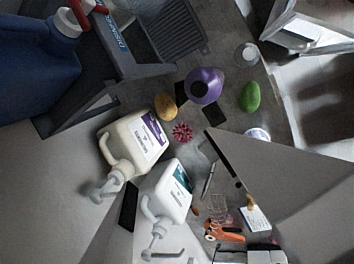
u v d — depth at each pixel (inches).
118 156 18.99
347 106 40.37
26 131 14.39
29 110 11.35
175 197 21.29
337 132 44.04
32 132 14.90
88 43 10.56
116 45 10.21
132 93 24.82
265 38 37.75
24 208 12.08
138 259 20.14
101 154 22.07
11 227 10.77
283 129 19.04
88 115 19.97
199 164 25.61
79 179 17.89
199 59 19.53
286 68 43.39
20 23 6.18
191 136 24.18
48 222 13.31
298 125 48.16
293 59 41.70
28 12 10.01
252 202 24.19
